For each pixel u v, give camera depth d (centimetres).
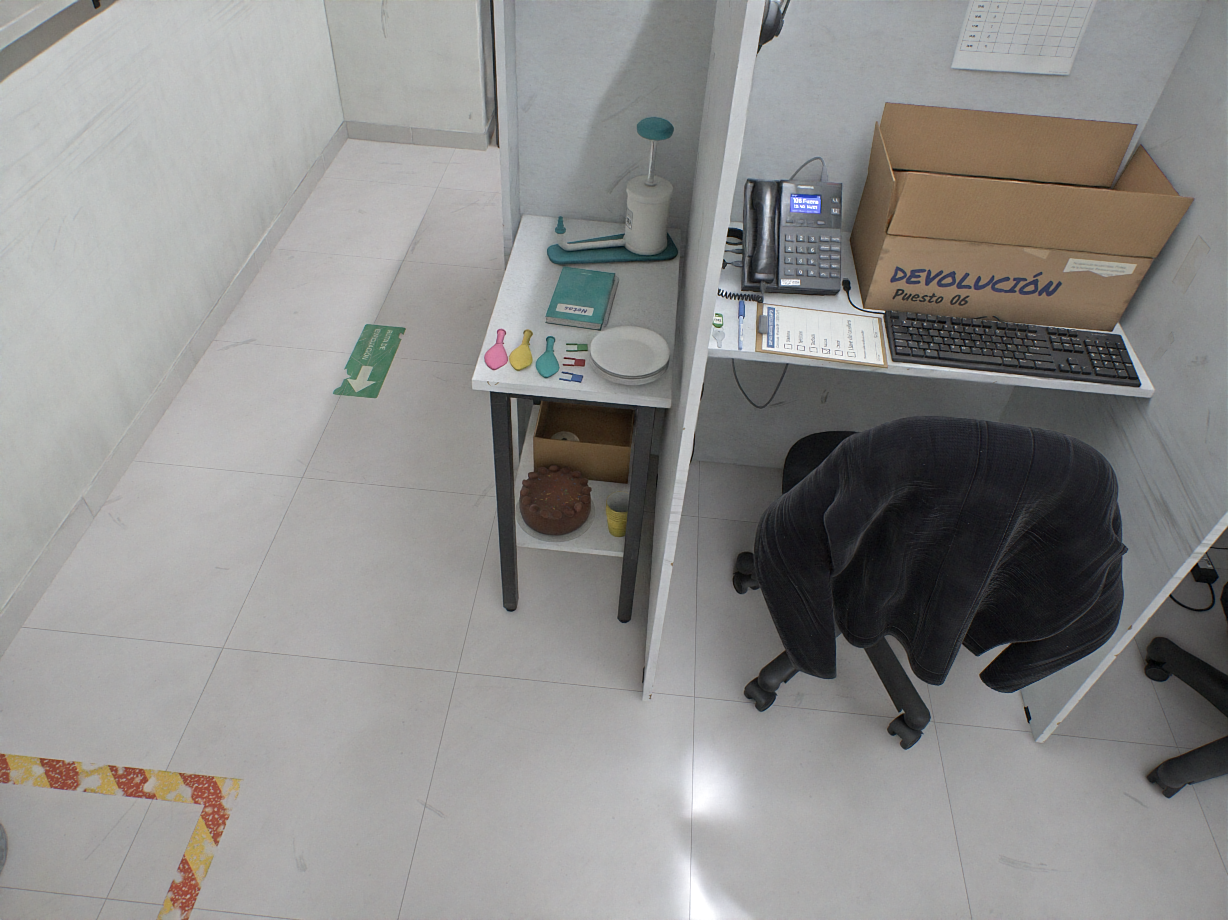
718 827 170.4
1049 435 119.6
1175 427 148.4
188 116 242.2
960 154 171.0
